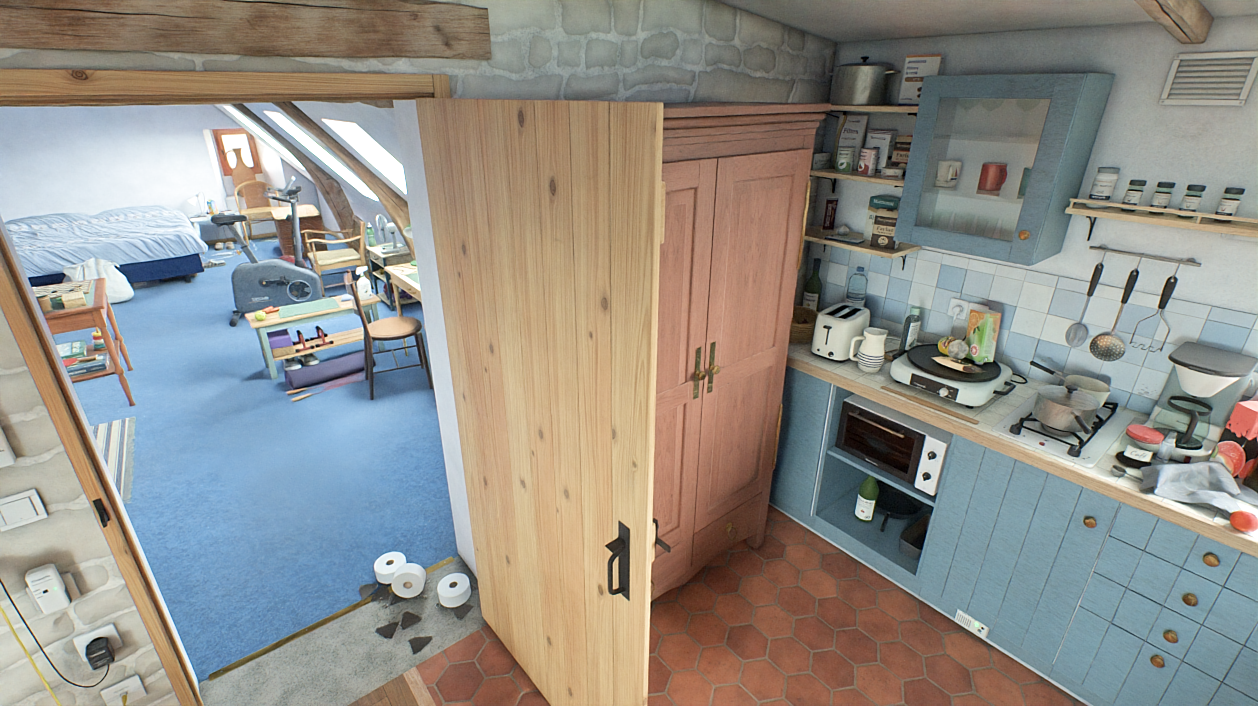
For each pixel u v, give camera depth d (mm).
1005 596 2121
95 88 1210
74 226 6823
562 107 1122
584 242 1181
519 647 2139
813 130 2029
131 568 1540
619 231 1088
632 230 1060
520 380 1564
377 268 5971
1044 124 1904
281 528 2892
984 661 2209
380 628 2350
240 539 2822
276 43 1376
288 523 2925
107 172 7323
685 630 2340
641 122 972
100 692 1581
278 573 2622
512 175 1325
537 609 1904
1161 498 1685
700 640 2297
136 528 2895
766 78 2467
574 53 1878
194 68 1308
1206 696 1721
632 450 1244
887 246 2530
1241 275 1853
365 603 2466
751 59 2378
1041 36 2096
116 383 4332
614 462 1312
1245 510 1636
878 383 2347
